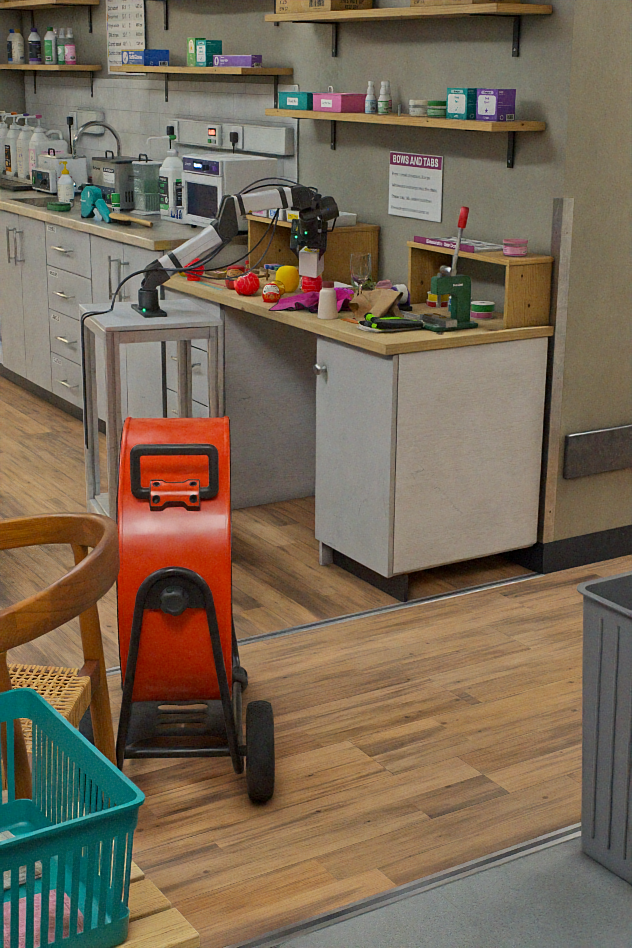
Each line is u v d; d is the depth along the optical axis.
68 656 3.666
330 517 4.228
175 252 4.209
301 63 5.083
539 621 3.929
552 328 4.083
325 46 4.930
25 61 7.460
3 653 2.056
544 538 4.267
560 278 4.045
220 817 2.890
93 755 1.843
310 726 3.292
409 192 4.608
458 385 3.960
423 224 4.575
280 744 3.203
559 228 4.008
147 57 5.824
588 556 4.383
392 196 4.695
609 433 4.280
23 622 2.069
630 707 2.564
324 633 3.831
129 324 4.054
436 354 3.892
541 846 2.790
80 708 2.432
